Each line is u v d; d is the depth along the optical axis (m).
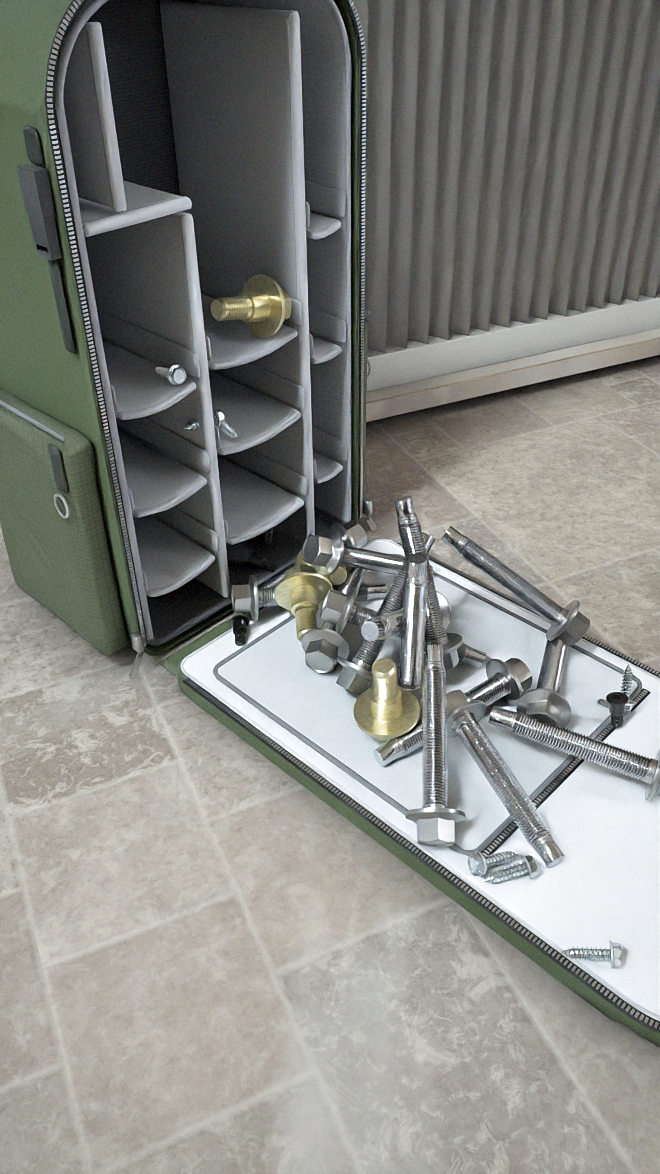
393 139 0.669
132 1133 0.337
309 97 0.488
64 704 0.517
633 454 0.730
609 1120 0.338
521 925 0.389
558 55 0.671
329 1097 0.347
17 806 0.460
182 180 0.535
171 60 0.497
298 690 0.501
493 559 0.507
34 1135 0.337
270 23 0.438
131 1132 0.338
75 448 0.448
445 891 0.414
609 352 0.825
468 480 0.703
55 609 0.546
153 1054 0.360
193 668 0.518
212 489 0.523
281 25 0.434
